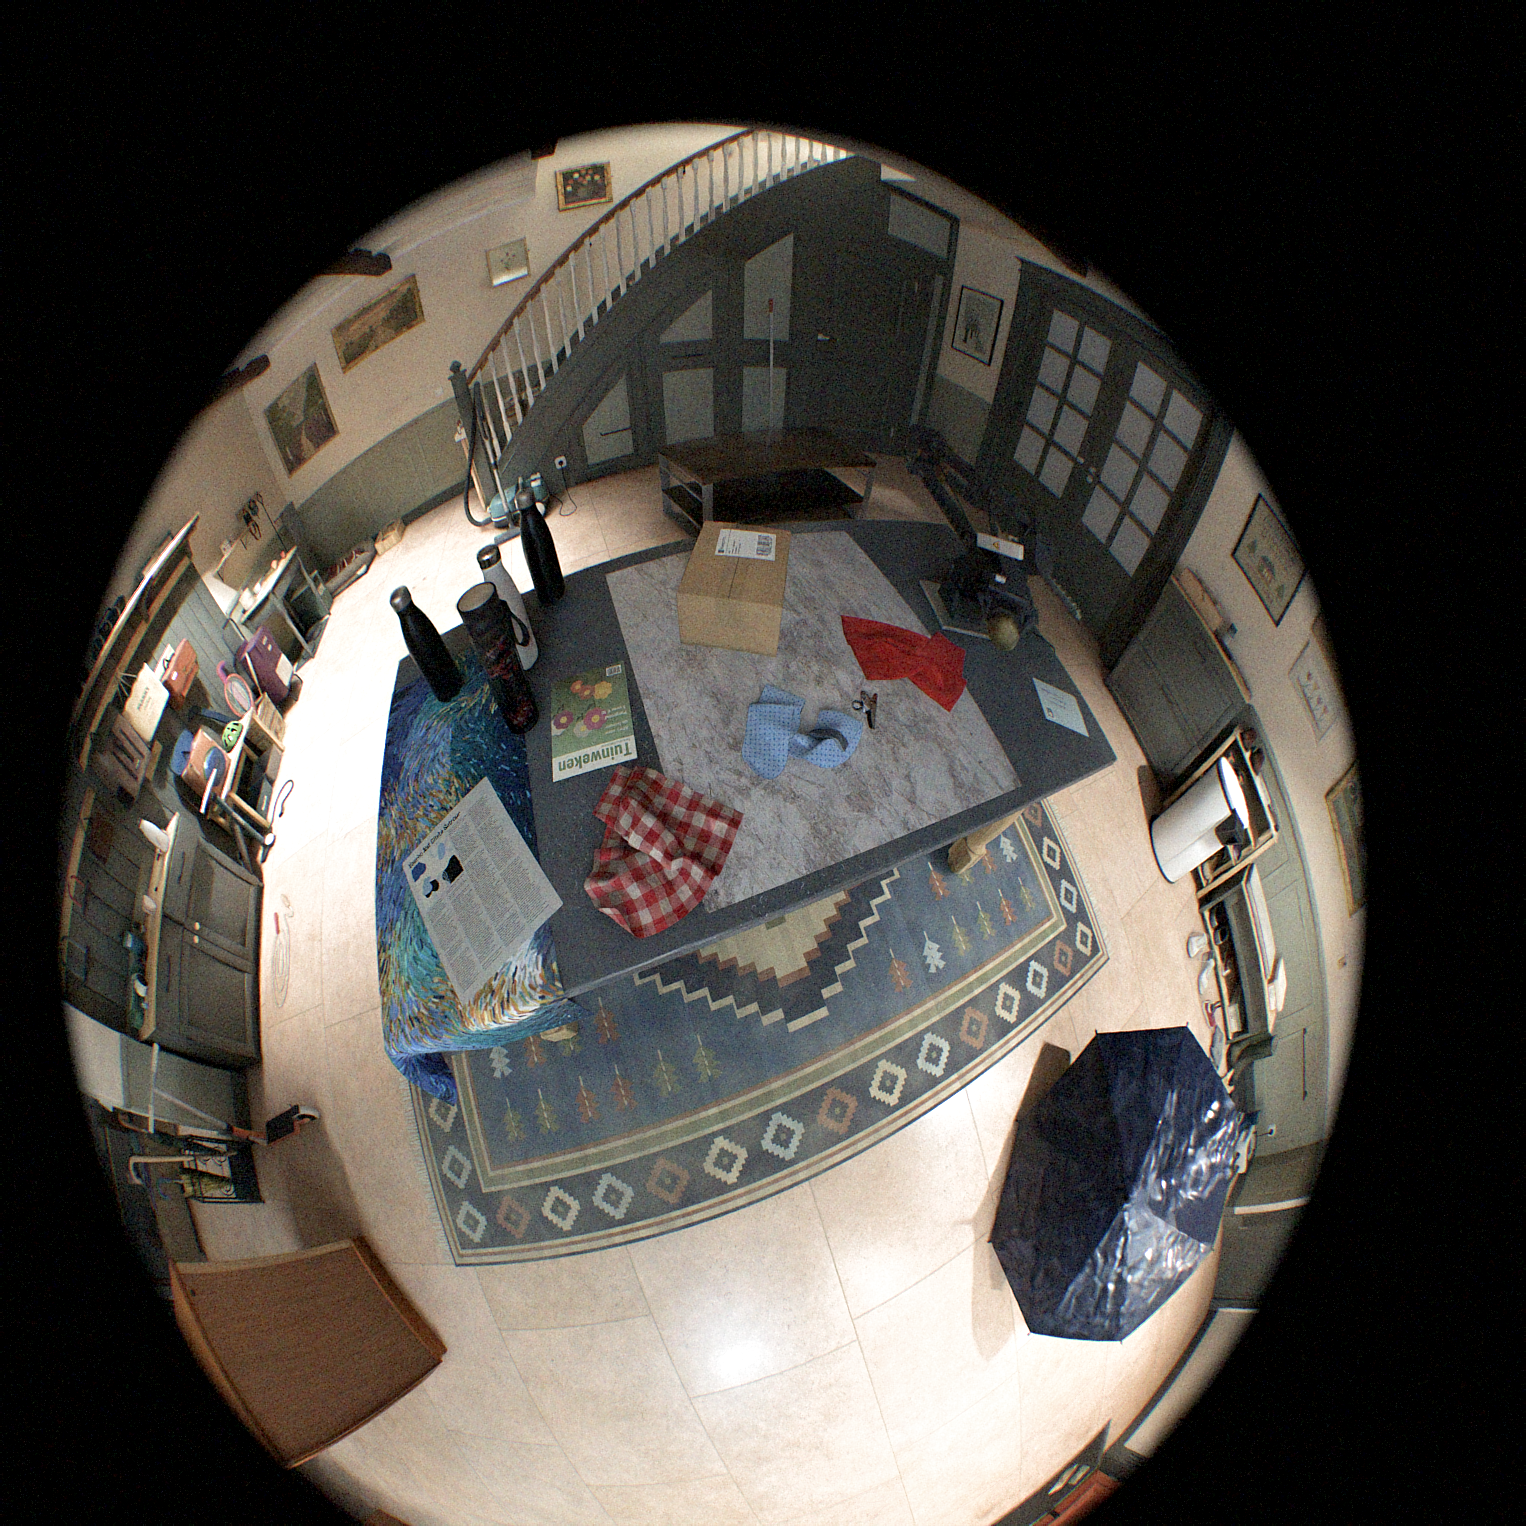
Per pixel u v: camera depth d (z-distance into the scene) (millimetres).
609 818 655
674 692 746
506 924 617
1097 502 1407
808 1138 1204
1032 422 1505
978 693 758
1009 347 1096
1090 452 1184
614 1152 1198
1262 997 762
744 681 752
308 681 2031
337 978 1361
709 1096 1253
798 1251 1090
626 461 2459
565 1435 800
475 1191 1134
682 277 1189
